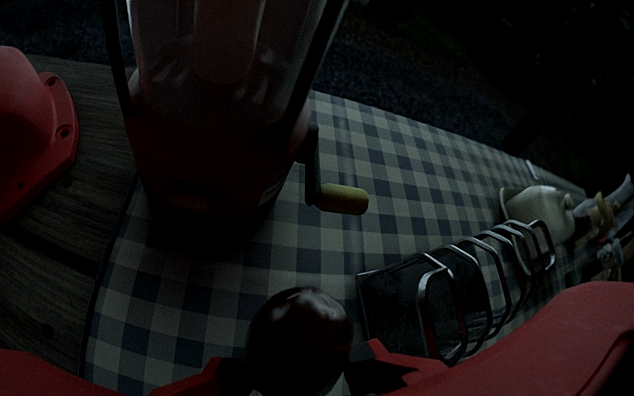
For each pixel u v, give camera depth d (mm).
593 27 683
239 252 151
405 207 201
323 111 253
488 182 252
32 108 127
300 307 65
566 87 1110
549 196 174
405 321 128
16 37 1309
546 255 184
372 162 225
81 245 125
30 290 92
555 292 155
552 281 167
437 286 147
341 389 102
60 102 176
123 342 97
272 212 174
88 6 1744
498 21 4211
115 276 120
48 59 218
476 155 280
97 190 151
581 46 870
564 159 2479
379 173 219
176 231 149
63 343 82
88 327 94
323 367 54
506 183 263
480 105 2216
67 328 89
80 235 128
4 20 1442
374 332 121
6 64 110
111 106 199
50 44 1321
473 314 132
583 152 3816
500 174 271
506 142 1789
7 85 105
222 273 140
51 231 122
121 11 1750
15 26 1405
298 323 61
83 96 198
